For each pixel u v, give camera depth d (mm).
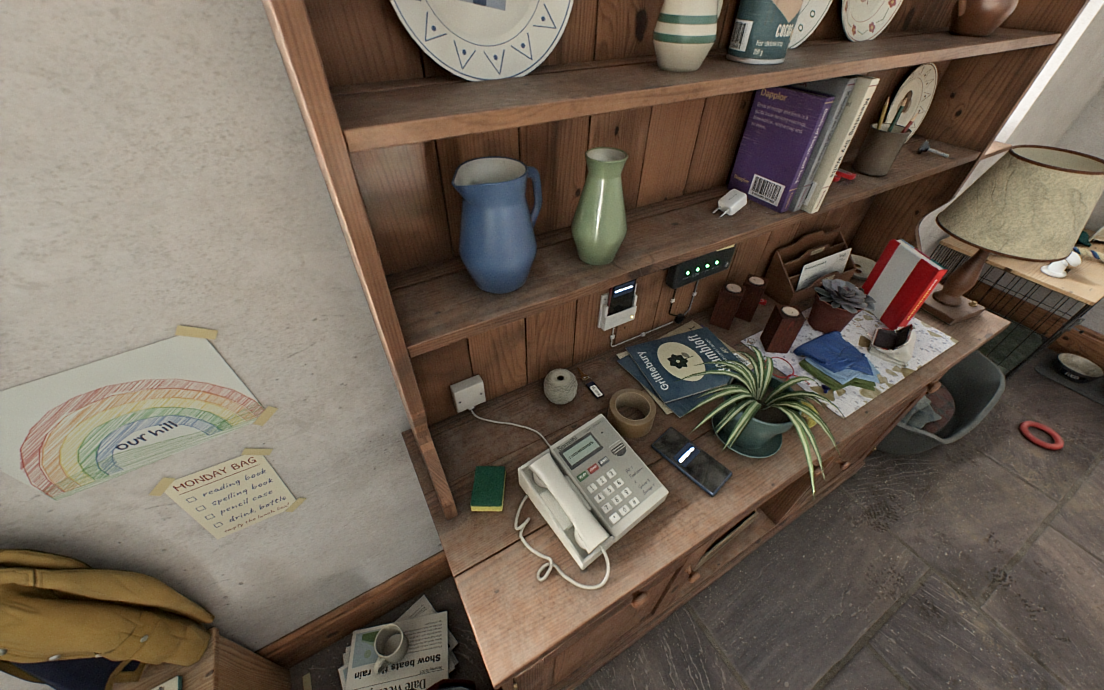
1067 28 931
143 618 781
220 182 510
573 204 755
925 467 1806
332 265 638
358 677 1218
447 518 755
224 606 980
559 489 726
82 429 594
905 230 1314
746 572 1487
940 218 1128
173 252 528
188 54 435
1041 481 1762
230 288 586
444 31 480
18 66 385
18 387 527
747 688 1252
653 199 850
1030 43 891
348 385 786
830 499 1692
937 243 2094
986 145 1099
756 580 1468
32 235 455
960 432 1787
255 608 1044
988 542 1574
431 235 651
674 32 528
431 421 907
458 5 478
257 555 934
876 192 939
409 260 657
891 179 963
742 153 852
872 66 669
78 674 757
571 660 991
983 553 1545
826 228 1309
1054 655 1317
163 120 454
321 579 1114
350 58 474
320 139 351
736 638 1342
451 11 478
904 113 1107
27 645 640
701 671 1278
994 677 1276
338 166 370
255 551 923
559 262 684
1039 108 1717
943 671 1285
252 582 980
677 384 979
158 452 671
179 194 497
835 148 750
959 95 1113
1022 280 2393
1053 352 2354
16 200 434
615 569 702
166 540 785
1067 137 2089
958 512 1659
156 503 727
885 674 1278
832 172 775
